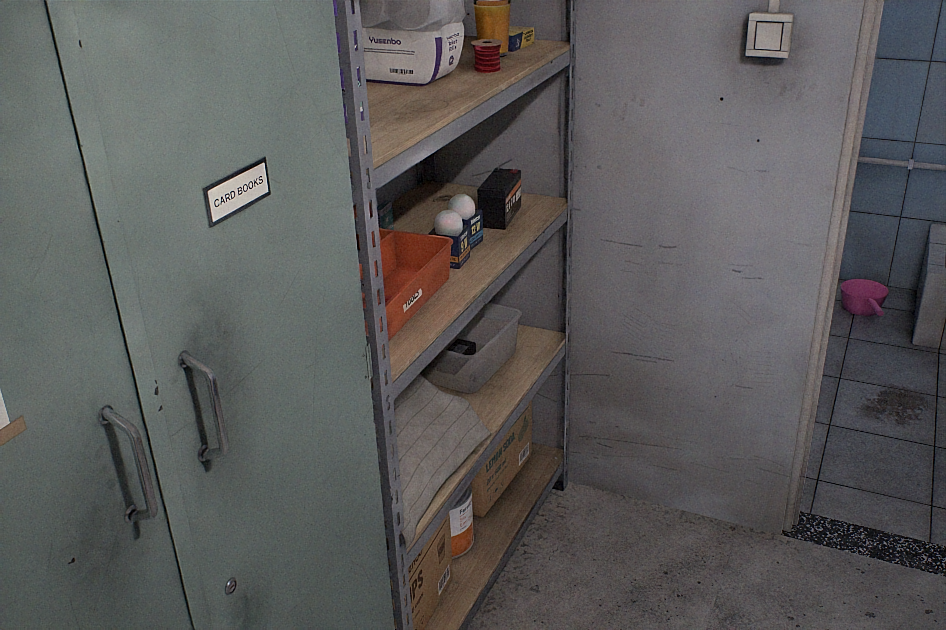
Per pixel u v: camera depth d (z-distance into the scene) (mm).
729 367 2334
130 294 981
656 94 2111
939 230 3524
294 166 1216
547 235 2181
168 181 1010
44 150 857
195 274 1075
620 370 2475
